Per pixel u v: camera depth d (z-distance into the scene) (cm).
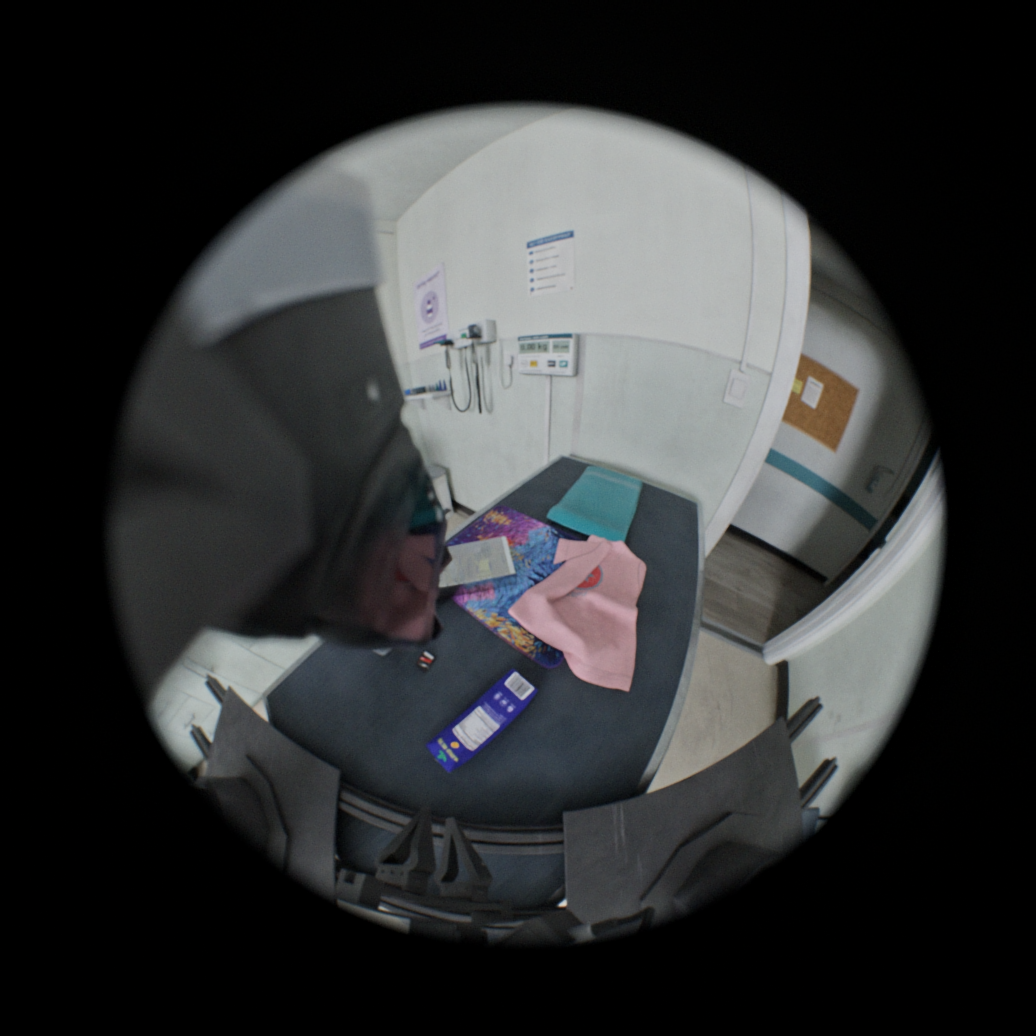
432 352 103.3
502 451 119.4
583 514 50.6
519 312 64.6
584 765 16.5
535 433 99.2
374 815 7.5
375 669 25.6
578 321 56.5
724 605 106.0
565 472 72.5
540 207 26.4
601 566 41.2
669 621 31.3
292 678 20.0
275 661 58.1
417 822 6.3
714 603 108.8
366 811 7.6
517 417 99.7
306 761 9.3
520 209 28.8
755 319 22.2
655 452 70.1
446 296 73.0
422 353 108.0
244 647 42.3
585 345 61.3
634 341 51.0
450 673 26.8
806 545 100.2
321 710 17.9
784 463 94.8
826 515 76.3
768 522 126.3
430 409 136.7
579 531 50.0
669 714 19.8
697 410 51.9
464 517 184.7
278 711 14.3
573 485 62.5
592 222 26.1
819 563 91.2
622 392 64.9
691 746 50.8
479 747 17.3
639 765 15.2
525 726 21.3
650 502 58.8
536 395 86.5
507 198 25.2
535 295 56.3
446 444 148.8
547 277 49.0
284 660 63.4
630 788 12.9
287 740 10.2
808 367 44.6
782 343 20.1
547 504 58.3
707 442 55.2
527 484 66.6
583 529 47.6
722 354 36.2
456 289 68.0
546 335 62.2
